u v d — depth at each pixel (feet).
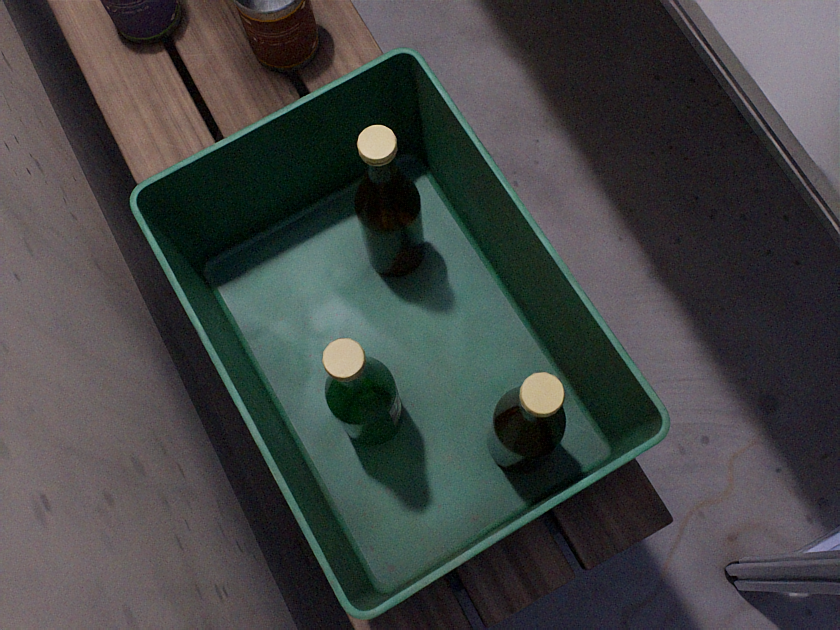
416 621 2.443
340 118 2.474
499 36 4.741
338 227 2.786
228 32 3.052
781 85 1.737
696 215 4.383
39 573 1.033
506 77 4.664
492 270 2.715
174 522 1.698
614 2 4.777
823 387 4.098
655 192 4.429
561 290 2.226
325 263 2.750
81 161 2.815
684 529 3.929
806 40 1.604
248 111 2.955
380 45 4.754
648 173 4.463
